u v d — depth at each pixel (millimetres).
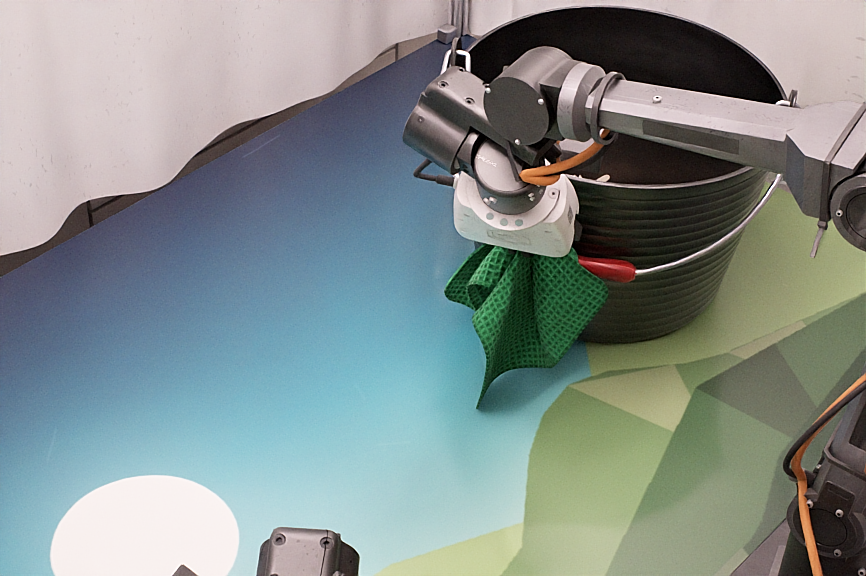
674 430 1478
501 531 1373
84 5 1573
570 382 1524
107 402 1480
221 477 1411
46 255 1647
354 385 1510
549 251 1311
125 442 1440
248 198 1736
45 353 1529
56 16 1563
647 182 1726
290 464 1426
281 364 1529
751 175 1439
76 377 1504
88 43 1602
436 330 1576
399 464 1431
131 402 1481
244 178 1765
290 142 1823
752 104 1056
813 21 1657
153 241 1671
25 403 1474
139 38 1619
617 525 1383
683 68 1646
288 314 1587
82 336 1550
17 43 1510
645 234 1438
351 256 1663
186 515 1374
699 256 1451
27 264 1634
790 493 1420
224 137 2014
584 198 1410
